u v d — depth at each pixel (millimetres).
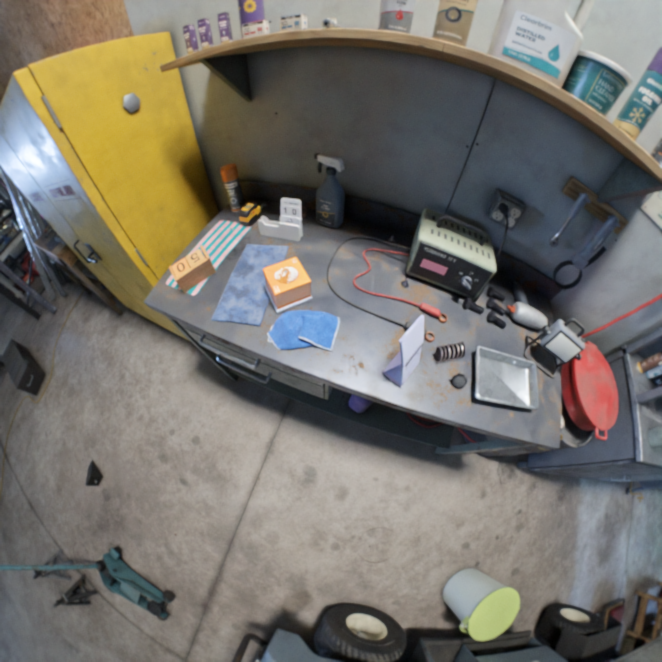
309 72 398
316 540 1030
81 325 1546
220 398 1384
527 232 585
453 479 1203
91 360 1400
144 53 245
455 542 1002
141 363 1439
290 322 579
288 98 483
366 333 615
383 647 464
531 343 585
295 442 1298
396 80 369
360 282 689
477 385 524
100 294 1330
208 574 842
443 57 237
